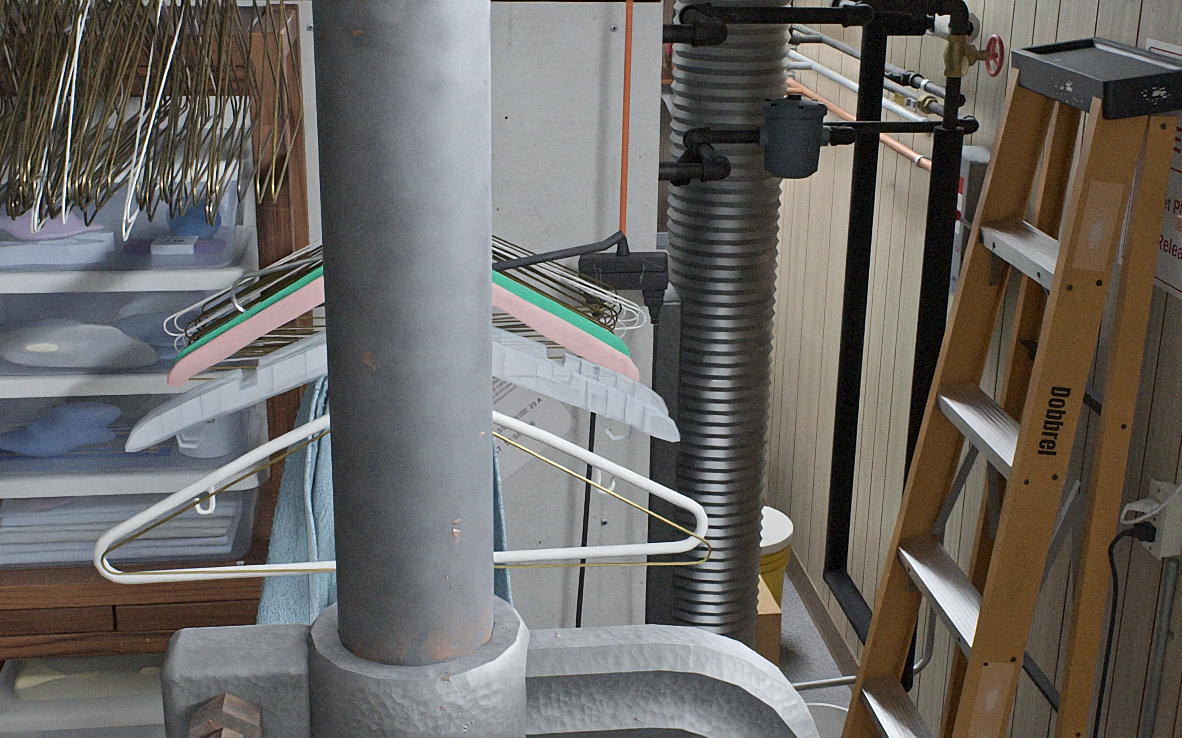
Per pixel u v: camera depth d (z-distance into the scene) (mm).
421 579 248
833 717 3546
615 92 1868
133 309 1721
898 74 3325
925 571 2692
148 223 1847
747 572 2822
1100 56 2411
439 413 240
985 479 2798
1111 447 2347
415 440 240
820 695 4036
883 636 2898
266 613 1319
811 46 4310
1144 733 2408
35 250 1601
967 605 2568
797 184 4499
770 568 4092
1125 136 2216
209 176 1095
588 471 1955
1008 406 2743
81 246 1604
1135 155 2226
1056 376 2302
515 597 2072
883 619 2884
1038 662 2855
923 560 2733
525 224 1907
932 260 2743
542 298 1427
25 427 1720
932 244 2735
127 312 1724
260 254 1573
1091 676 2450
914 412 2842
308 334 1513
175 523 1707
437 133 226
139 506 1697
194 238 1676
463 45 225
